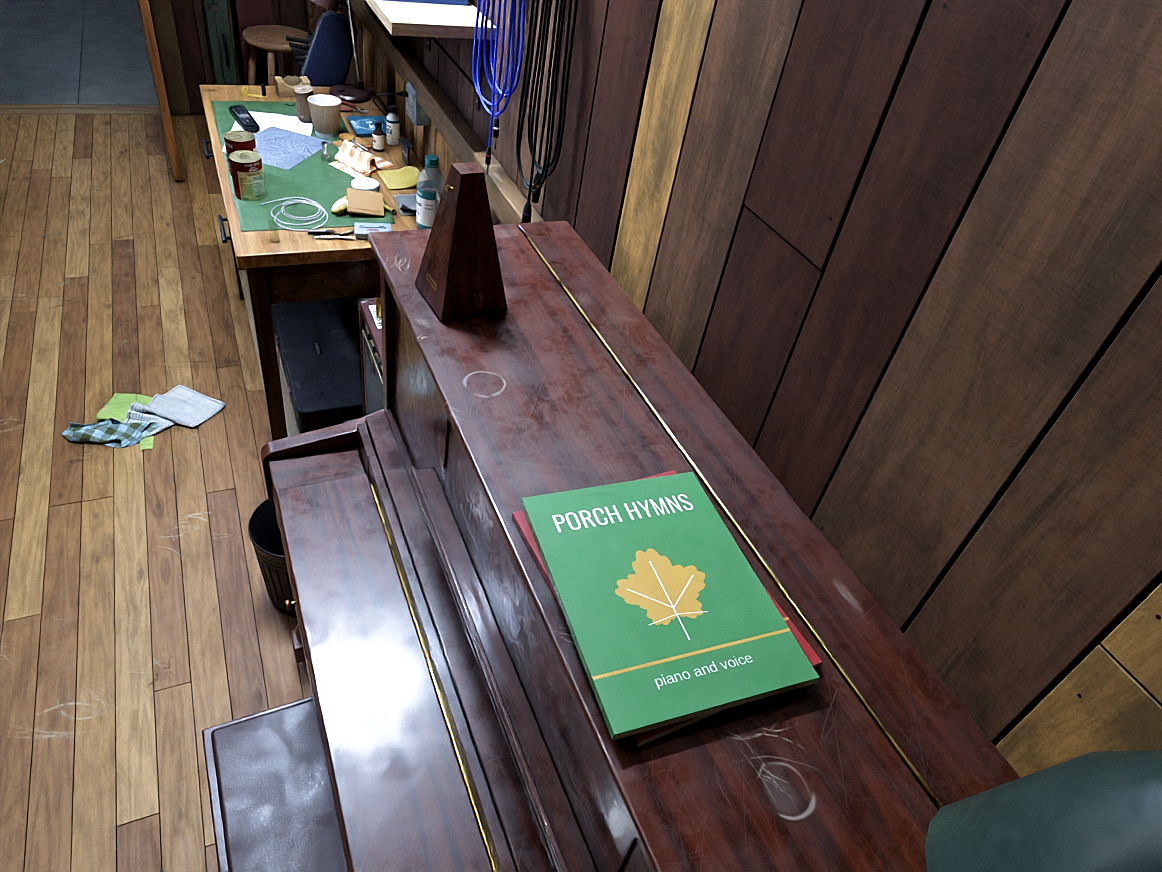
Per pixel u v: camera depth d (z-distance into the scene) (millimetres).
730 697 759
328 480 1520
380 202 2196
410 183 2364
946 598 896
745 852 674
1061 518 751
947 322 832
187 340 2982
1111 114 650
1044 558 774
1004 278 763
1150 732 706
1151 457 667
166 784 1783
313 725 1430
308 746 1400
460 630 1246
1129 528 694
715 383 1256
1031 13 696
